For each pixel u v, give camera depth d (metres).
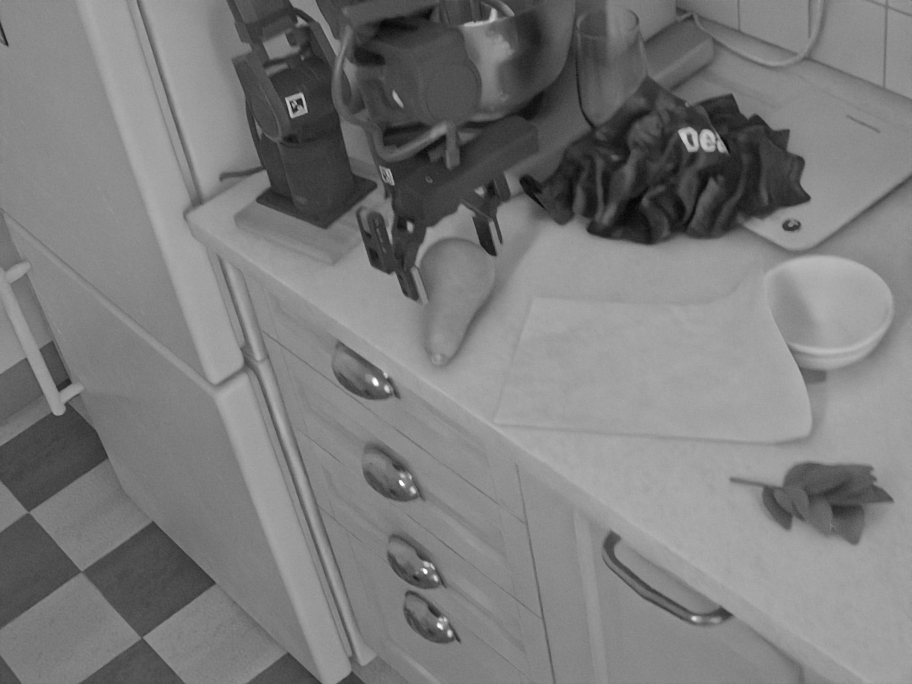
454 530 1.464
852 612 0.963
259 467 1.715
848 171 1.311
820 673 0.961
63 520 2.417
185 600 2.244
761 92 1.464
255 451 1.698
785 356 1.101
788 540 1.020
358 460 1.568
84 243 1.701
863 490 1.016
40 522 2.421
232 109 1.448
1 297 1.989
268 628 2.089
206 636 2.182
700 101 1.416
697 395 1.144
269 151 1.376
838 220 1.259
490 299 1.274
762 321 1.117
